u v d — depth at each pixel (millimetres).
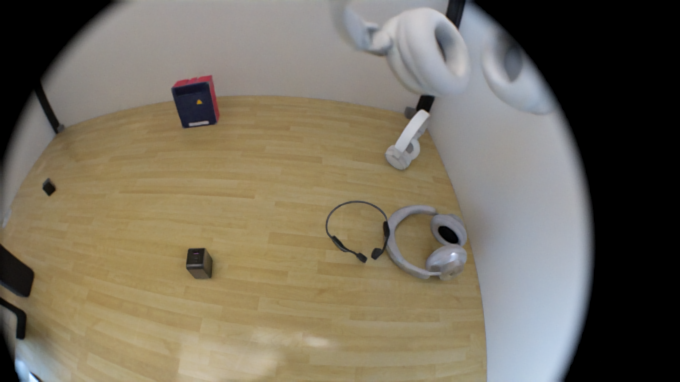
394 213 500
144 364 356
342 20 70
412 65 111
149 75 672
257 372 366
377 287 443
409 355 379
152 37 526
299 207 528
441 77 106
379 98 733
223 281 442
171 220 506
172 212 517
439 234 482
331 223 510
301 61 650
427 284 446
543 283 246
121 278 434
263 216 515
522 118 272
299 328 405
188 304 418
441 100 600
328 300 430
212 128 676
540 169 251
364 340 395
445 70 102
